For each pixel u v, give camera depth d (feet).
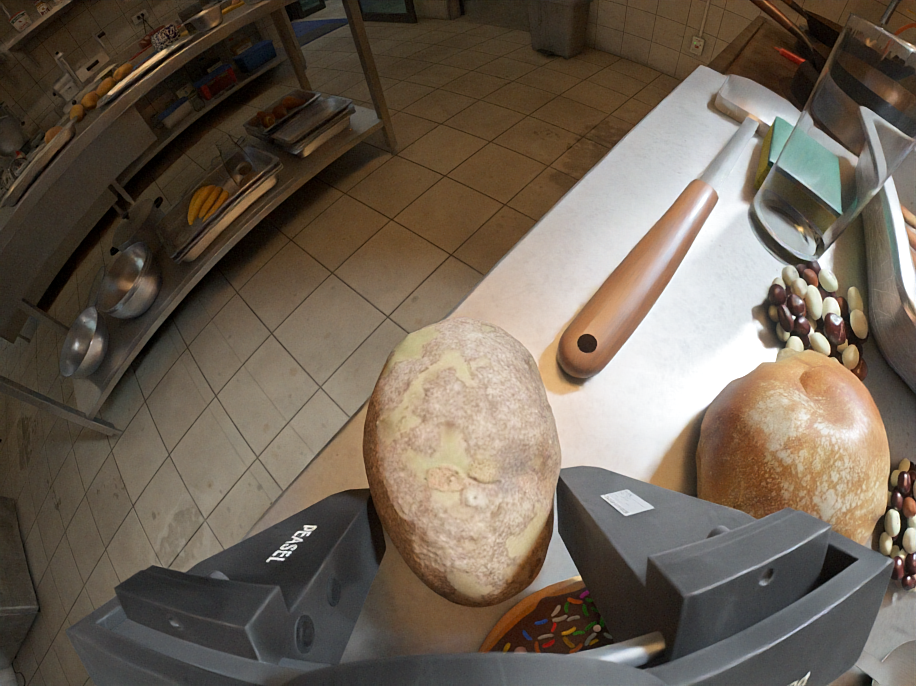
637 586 0.172
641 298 0.490
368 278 3.936
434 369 0.364
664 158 0.706
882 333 0.411
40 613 2.393
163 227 3.666
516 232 3.965
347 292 3.896
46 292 5.544
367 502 0.362
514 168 4.428
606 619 0.220
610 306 0.495
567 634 0.275
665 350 0.524
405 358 0.390
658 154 0.713
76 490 3.260
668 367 0.512
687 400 0.487
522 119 4.929
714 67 1.311
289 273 4.137
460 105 5.272
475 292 0.604
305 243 4.309
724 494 0.338
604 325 0.489
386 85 5.967
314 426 3.313
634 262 0.509
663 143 0.730
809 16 1.382
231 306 4.068
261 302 4.016
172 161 6.378
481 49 6.368
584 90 5.235
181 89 5.992
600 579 0.240
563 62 5.810
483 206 4.186
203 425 3.450
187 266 3.599
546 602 0.319
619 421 0.491
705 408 0.478
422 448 0.329
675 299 0.557
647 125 0.765
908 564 0.237
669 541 0.201
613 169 0.698
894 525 0.282
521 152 4.562
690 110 0.796
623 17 5.002
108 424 3.331
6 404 4.288
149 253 3.217
